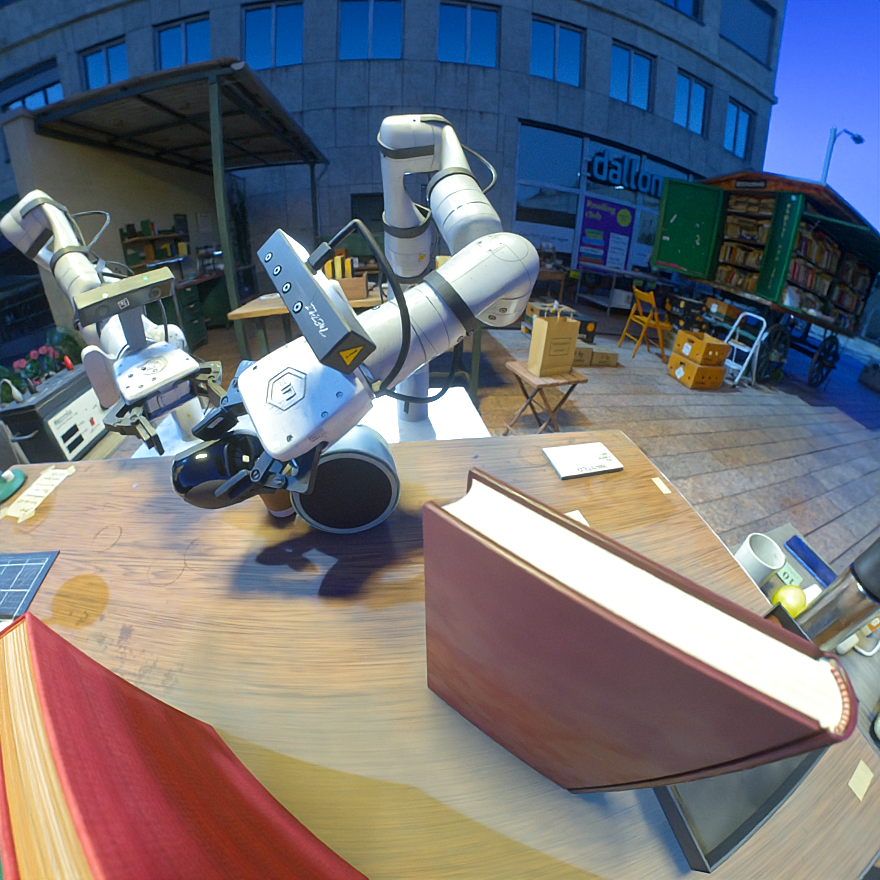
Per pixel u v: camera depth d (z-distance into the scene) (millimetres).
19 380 1346
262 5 3040
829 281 2443
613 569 97
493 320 339
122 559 320
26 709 51
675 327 3862
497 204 6304
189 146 2613
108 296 242
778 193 2097
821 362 3277
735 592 308
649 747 88
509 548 106
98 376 292
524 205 9462
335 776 181
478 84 4698
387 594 334
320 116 4718
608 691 92
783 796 97
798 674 55
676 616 80
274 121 2483
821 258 2288
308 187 5548
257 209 5578
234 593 314
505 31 3969
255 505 433
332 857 121
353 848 135
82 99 1068
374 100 4699
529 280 284
